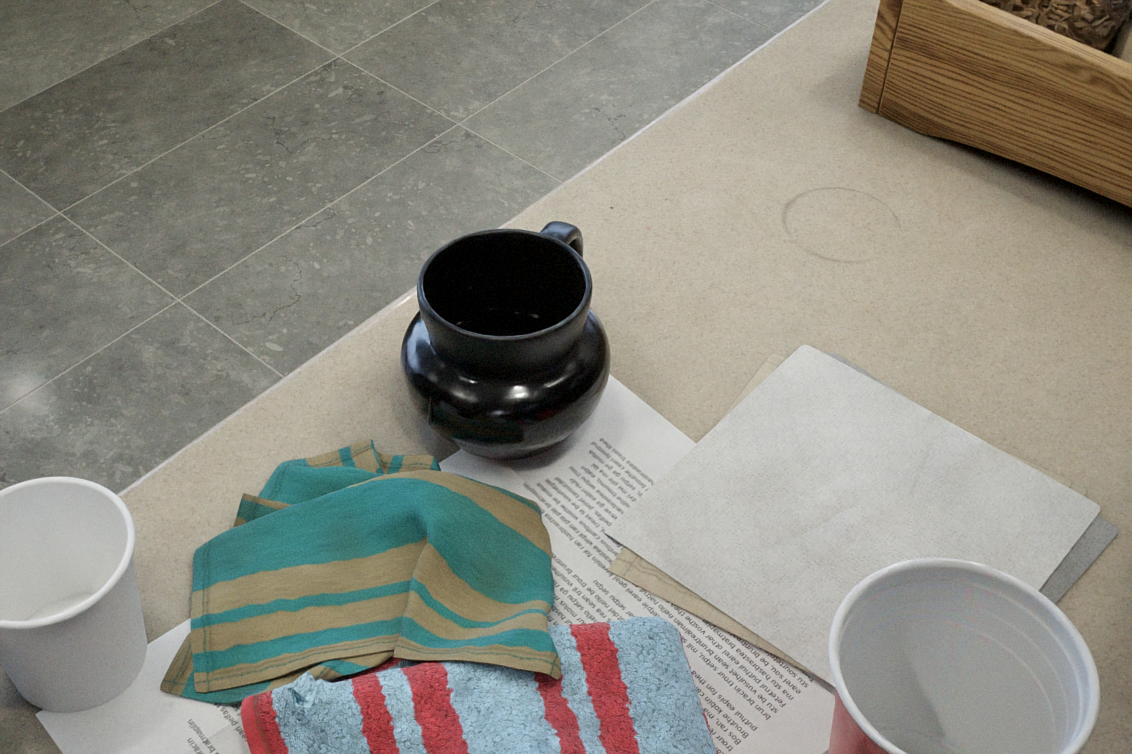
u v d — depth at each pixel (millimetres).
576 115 2501
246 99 2526
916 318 815
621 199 886
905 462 737
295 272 2215
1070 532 707
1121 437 754
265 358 2087
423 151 2427
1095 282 837
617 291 829
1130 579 691
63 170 2384
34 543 645
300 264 2228
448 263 723
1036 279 839
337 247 2256
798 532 705
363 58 2615
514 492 725
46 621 575
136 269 2218
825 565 691
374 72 2585
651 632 631
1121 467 740
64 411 2013
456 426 702
